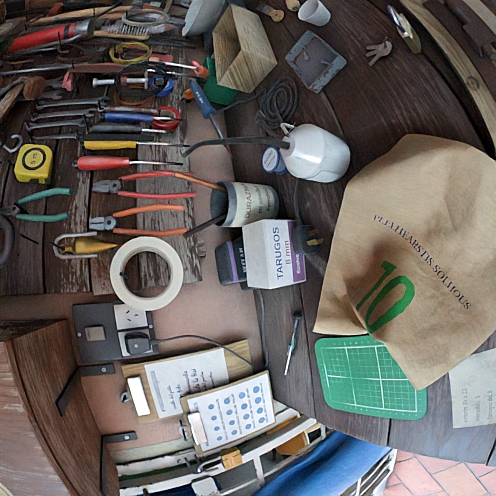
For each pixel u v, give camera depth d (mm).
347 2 188
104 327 314
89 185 340
